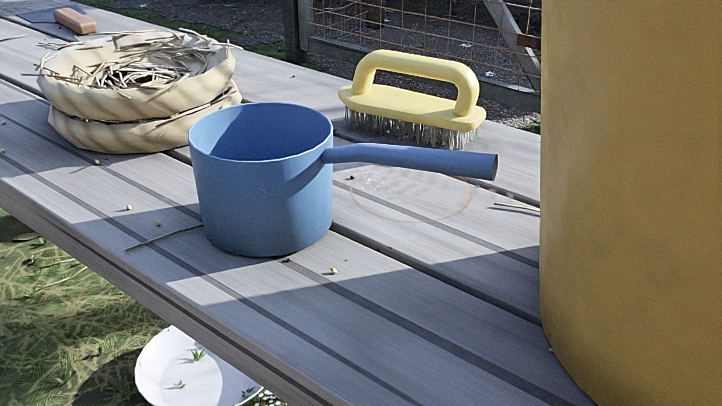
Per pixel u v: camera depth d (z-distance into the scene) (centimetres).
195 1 289.2
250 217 47.0
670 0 22.9
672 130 25.0
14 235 130.8
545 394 37.8
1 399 93.9
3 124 70.6
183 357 100.9
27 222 59.7
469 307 44.5
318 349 40.9
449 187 58.8
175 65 74.2
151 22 265.8
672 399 31.5
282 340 41.6
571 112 30.6
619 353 33.0
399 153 44.5
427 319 43.4
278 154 56.0
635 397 33.4
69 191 58.0
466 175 43.0
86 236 52.1
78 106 61.2
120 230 52.6
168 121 62.4
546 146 35.4
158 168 61.8
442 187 58.8
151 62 74.9
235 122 53.7
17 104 75.5
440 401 37.3
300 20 213.3
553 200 35.4
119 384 95.5
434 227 53.1
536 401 37.3
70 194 57.6
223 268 48.2
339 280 47.0
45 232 57.7
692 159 24.8
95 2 294.6
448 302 44.9
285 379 40.8
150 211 55.1
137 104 61.1
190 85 63.4
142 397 94.4
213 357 101.0
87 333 106.1
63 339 104.8
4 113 73.2
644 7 24.1
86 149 65.3
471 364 39.8
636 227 28.6
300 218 48.2
